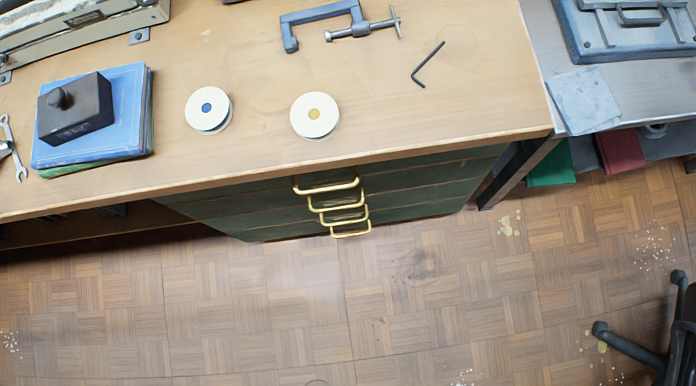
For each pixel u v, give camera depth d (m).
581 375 1.394
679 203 1.498
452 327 1.467
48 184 0.706
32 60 0.757
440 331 1.467
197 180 0.688
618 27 0.767
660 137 1.297
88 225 1.462
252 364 1.481
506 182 1.190
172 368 1.492
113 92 0.679
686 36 0.755
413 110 0.690
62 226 1.469
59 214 1.419
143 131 0.680
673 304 1.418
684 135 1.298
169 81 0.731
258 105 0.709
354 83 0.706
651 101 0.771
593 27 0.769
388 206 1.215
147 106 0.692
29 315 1.566
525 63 0.696
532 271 1.489
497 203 1.550
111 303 1.558
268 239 1.456
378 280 1.519
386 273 1.523
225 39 0.741
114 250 1.604
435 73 0.701
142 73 0.683
